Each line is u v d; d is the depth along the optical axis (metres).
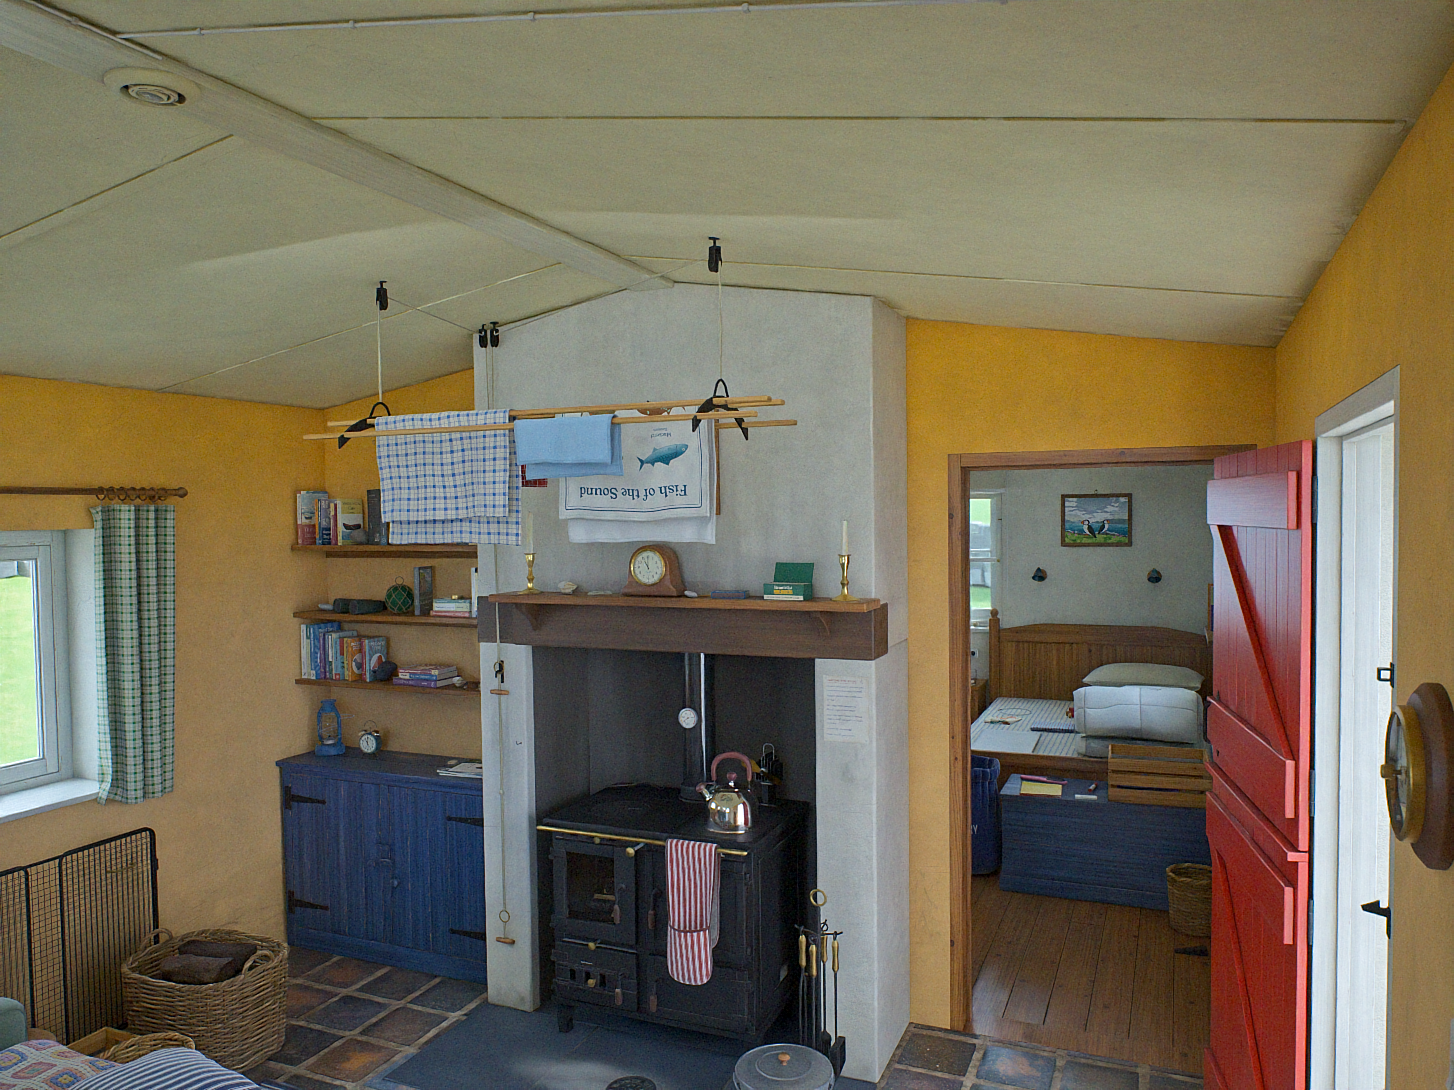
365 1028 3.759
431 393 4.485
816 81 1.466
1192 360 3.318
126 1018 3.830
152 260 2.673
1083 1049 3.547
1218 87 1.295
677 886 3.380
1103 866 4.866
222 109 1.922
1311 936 2.294
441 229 2.786
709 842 3.399
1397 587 1.432
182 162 2.165
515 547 3.810
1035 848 4.984
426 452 2.971
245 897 4.327
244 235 2.611
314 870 4.422
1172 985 4.012
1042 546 7.330
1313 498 2.262
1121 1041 3.596
